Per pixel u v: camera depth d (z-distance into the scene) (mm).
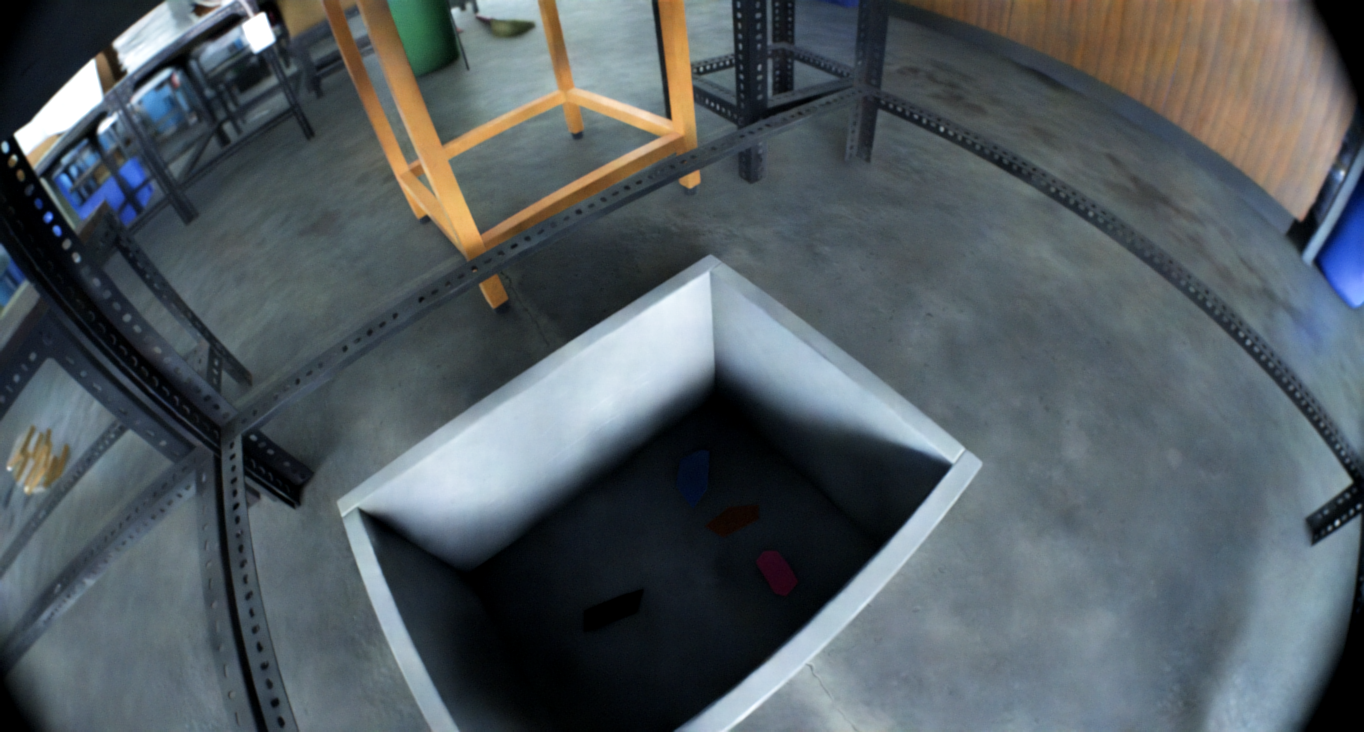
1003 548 451
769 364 454
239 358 796
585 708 398
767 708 395
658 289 440
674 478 545
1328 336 469
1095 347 591
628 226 864
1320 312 516
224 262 1078
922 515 287
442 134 1280
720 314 479
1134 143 997
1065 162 917
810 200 862
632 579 478
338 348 519
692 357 520
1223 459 426
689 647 429
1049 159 925
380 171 1199
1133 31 889
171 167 2367
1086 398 543
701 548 492
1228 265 658
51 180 1059
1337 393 385
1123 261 696
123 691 350
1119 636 348
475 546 473
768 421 525
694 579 472
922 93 1157
